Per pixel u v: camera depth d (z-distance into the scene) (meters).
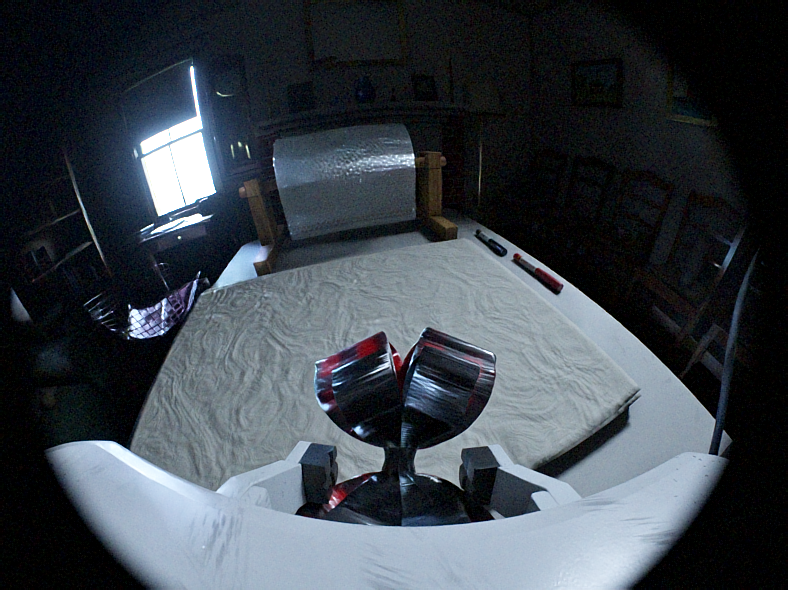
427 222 0.691
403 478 0.081
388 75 1.289
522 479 0.058
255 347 0.313
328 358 0.118
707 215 0.688
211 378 0.268
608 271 1.612
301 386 0.258
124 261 1.333
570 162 1.694
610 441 0.175
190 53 0.991
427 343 0.117
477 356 0.110
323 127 1.344
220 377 0.270
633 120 0.963
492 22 1.299
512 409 0.212
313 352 0.300
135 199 1.476
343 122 1.354
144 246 1.343
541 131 1.877
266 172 1.483
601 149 1.337
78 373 0.607
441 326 0.321
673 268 0.889
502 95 1.744
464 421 0.096
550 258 2.045
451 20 1.079
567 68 1.252
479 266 0.444
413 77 1.242
